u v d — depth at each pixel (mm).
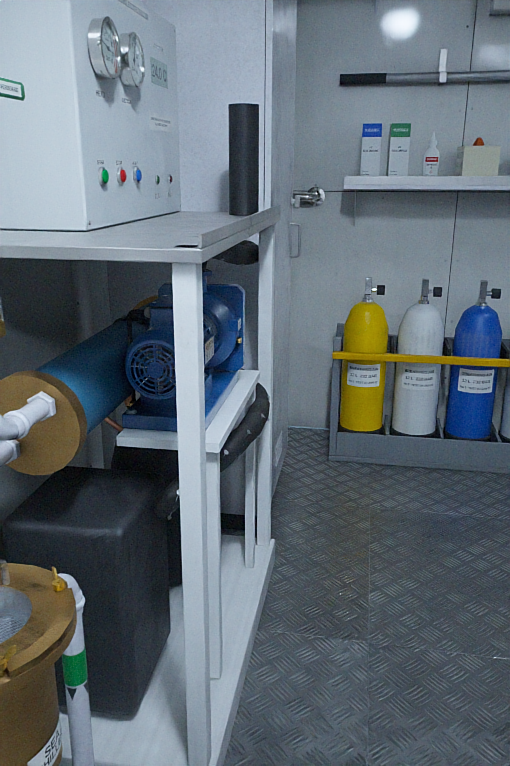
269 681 1558
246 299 1955
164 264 1965
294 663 1614
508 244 2694
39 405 1071
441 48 2518
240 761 1350
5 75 1110
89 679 1315
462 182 2415
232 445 1466
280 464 2467
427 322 2562
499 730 1428
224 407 1464
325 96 2642
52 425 1120
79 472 1434
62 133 1123
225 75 1780
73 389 1158
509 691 1534
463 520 2274
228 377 1571
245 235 1255
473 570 1991
